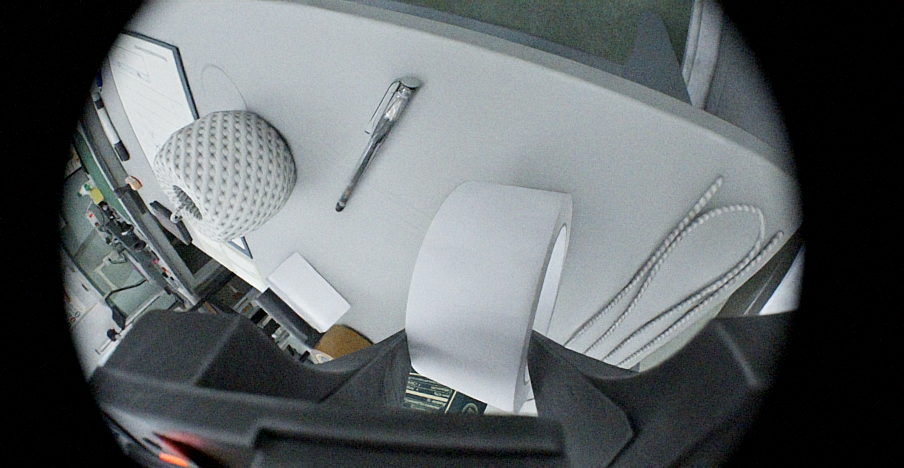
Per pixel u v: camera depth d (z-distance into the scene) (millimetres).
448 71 163
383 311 388
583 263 199
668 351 1331
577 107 144
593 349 247
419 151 205
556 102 147
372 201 261
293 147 266
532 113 156
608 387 65
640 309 200
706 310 175
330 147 244
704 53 571
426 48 160
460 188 150
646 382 50
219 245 549
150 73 298
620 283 195
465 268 122
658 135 134
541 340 119
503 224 125
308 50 195
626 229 170
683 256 163
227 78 250
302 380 57
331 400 67
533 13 811
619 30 740
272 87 232
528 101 153
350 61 186
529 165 175
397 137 207
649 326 201
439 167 206
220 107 281
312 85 212
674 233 155
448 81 166
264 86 235
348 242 322
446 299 123
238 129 230
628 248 177
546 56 152
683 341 1255
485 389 126
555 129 156
